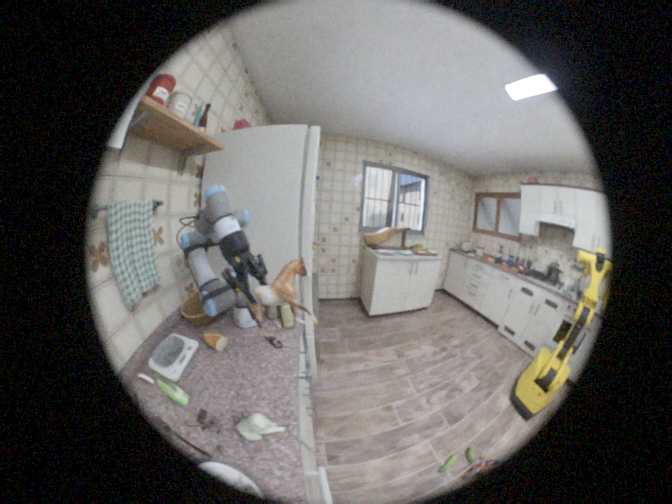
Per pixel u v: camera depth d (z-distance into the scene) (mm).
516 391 422
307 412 511
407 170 2191
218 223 279
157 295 289
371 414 741
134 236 166
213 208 273
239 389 247
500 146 1065
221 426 117
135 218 164
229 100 506
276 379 320
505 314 1363
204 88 259
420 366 1190
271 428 151
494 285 1645
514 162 1204
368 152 1994
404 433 541
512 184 1560
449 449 291
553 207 757
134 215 158
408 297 2009
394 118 1303
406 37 267
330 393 928
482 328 1584
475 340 1393
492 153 1312
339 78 756
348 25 227
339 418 704
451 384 895
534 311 913
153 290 271
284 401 257
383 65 570
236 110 634
